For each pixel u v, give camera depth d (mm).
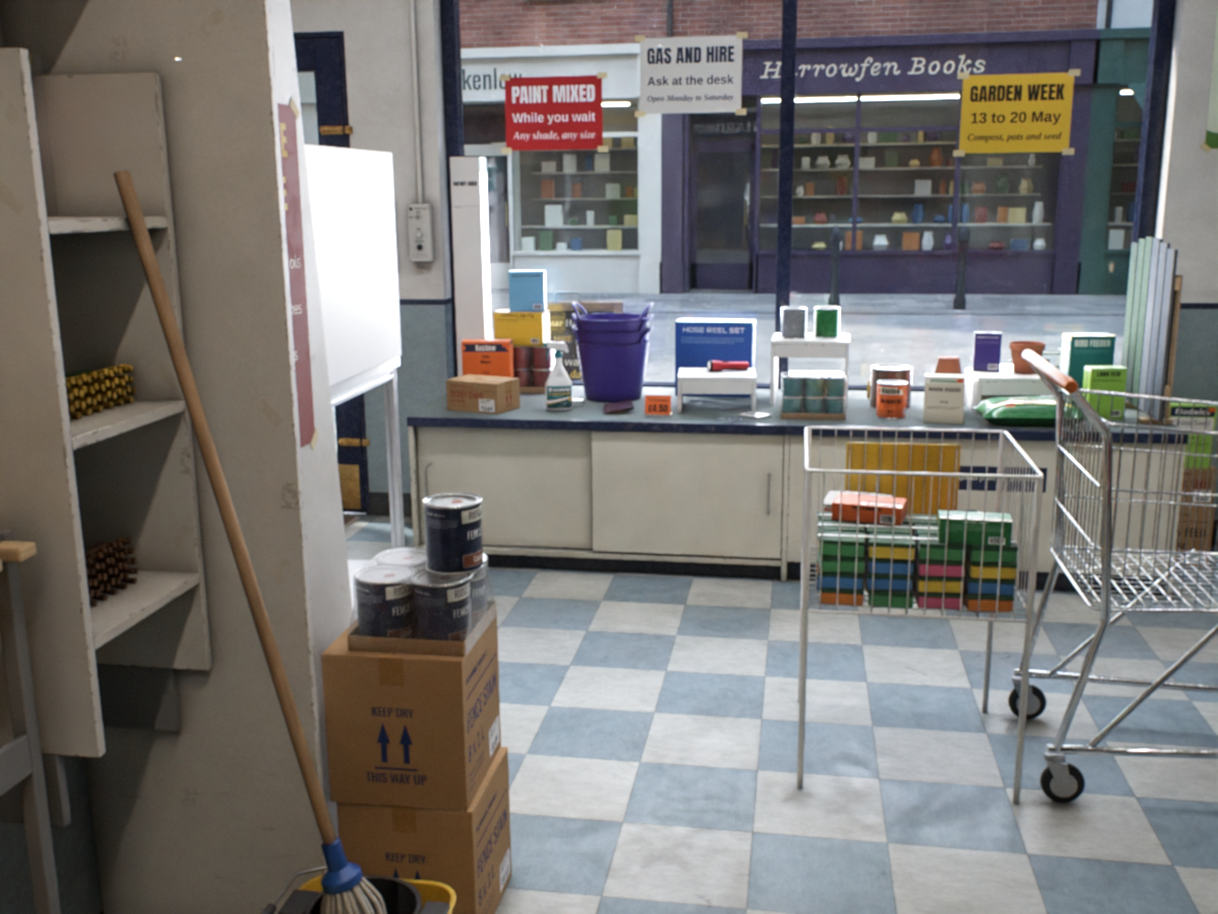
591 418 4457
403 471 5337
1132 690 3447
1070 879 2509
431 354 5195
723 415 4490
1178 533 4539
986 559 2738
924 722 3252
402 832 2252
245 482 2008
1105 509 2634
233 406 1981
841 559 2795
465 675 2181
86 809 2188
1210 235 4573
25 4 1889
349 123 5032
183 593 2046
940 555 2754
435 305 5144
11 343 1630
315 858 2149
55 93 1887
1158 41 4547
